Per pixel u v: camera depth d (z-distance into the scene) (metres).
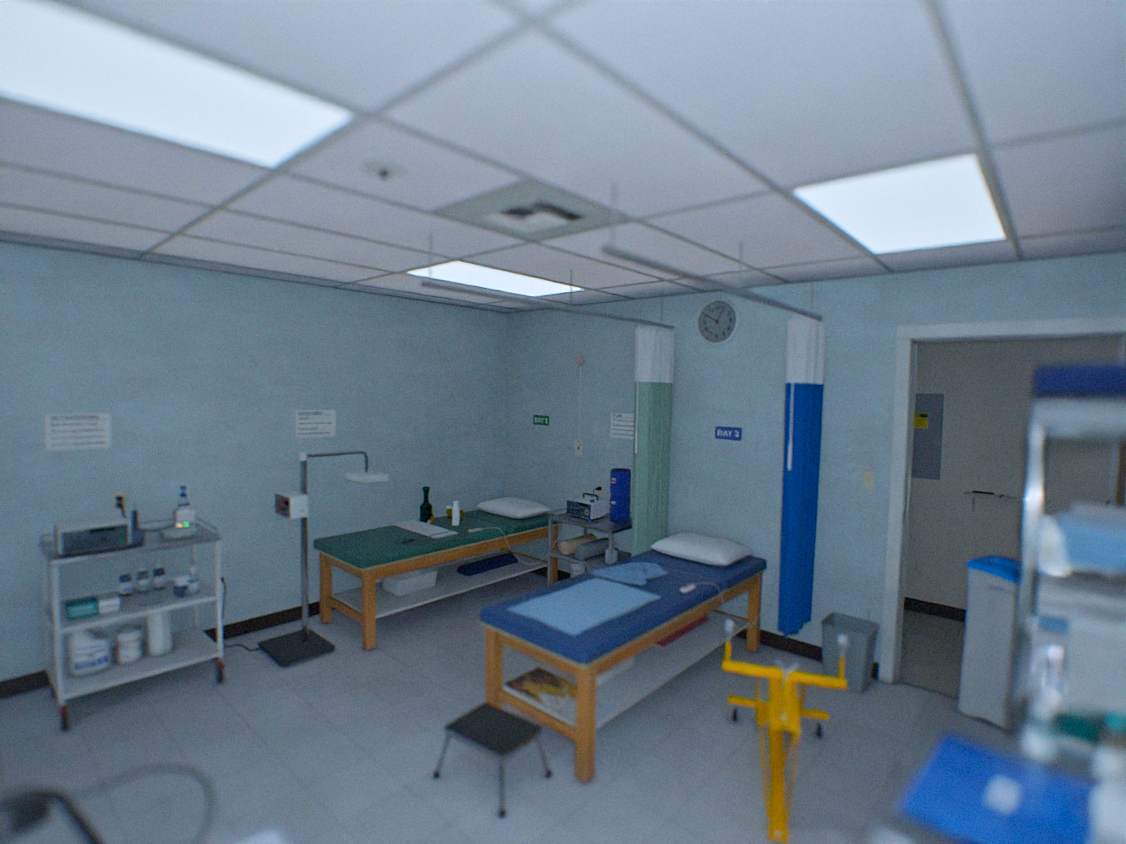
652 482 4.134
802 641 3.711
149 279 3.371
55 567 2.670
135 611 2.949
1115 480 2.683
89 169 1.898
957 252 2.808
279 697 3.089
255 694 3.109
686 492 4.268
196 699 3.032
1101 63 1.167
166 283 3.438
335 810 2.261
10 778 2.331
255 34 1.158
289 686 3.208
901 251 2.801
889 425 3.352
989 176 1.804
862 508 3.460
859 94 1.351
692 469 4.230
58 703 2.698
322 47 1.207
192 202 2.246
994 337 3.027
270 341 3.915
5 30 1.120
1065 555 1.391
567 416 5.034
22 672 2.997
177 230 2.683
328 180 2.012
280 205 2.298
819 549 3.635
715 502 4.112
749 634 3.778
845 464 3.521
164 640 3.175
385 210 2.355
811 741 2.786
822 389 3.529
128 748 2.586
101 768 2.436
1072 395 1.373
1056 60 1.168
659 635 2.888
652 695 3.212
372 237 2.792
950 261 3.000
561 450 5.090
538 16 1.089
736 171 1.865
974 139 1.561
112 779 2.371
